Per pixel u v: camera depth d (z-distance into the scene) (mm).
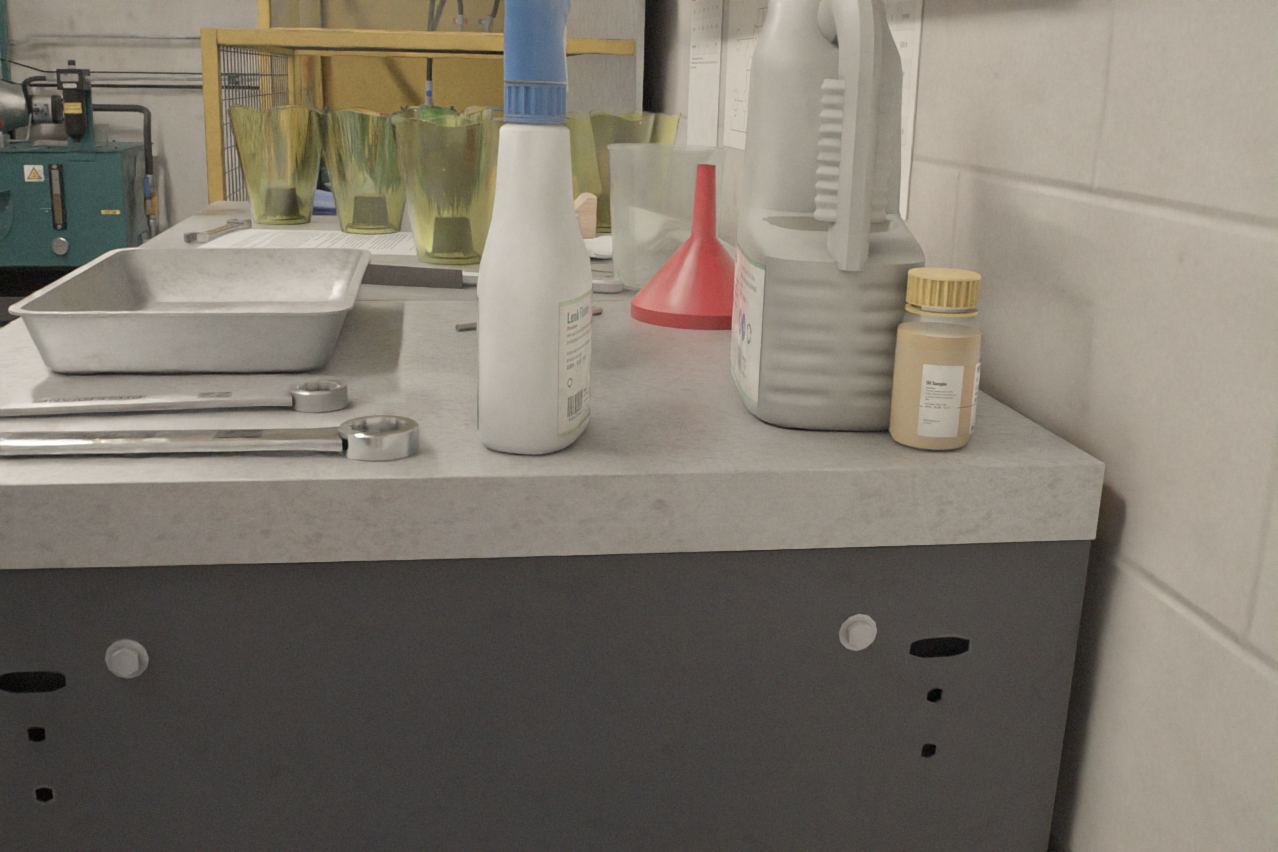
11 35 5635
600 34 2473
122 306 1035
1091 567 755
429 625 667
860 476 677
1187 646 656
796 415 740
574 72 2938
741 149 1609
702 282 1047
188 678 655
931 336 691
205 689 658
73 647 640
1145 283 692
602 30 2443
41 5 5622
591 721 697
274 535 636
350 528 641
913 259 726
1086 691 762
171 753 664
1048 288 805
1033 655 730
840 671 713
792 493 674
